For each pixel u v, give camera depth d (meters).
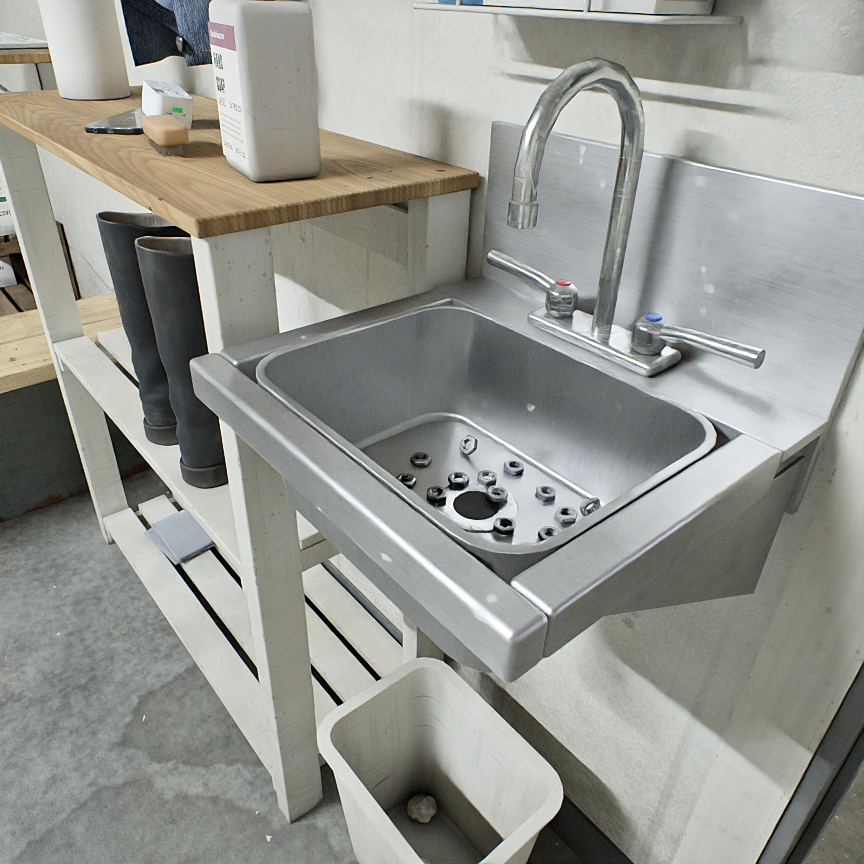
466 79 0.762
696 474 0.496
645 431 0.607
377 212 0.929
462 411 0.786
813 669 0.659
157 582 1.453
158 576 1.467
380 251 0.952
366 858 1.016
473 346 0.748
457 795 1.090
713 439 0.534
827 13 0.487
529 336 0.684
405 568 0.432
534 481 0.694
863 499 0.572
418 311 0.730
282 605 0.889
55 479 1.762
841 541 0.598
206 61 0.898
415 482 0.683
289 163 0.708
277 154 0.698
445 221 0.791
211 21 0.683
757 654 0.710
